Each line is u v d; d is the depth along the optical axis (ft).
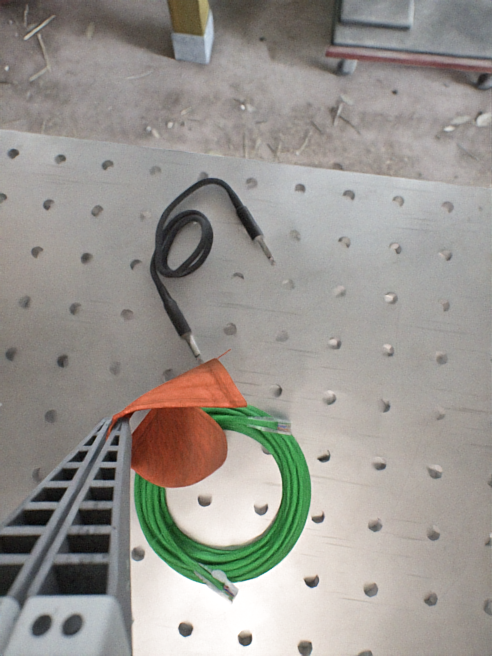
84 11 4.328
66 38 4.264
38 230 1.367
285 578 1.161
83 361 1.282
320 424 1.242
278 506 1.197
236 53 4.219
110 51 4.231
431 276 1.330
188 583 1.159
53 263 1.345
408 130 4.039
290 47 4.230
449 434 1.235
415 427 1.239
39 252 1.394
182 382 0.667
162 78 4.166
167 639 1.132
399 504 1.197
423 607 1.145
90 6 4.340
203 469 0.919
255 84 4.147
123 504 0.419
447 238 1.355
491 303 1.312
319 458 1.261
